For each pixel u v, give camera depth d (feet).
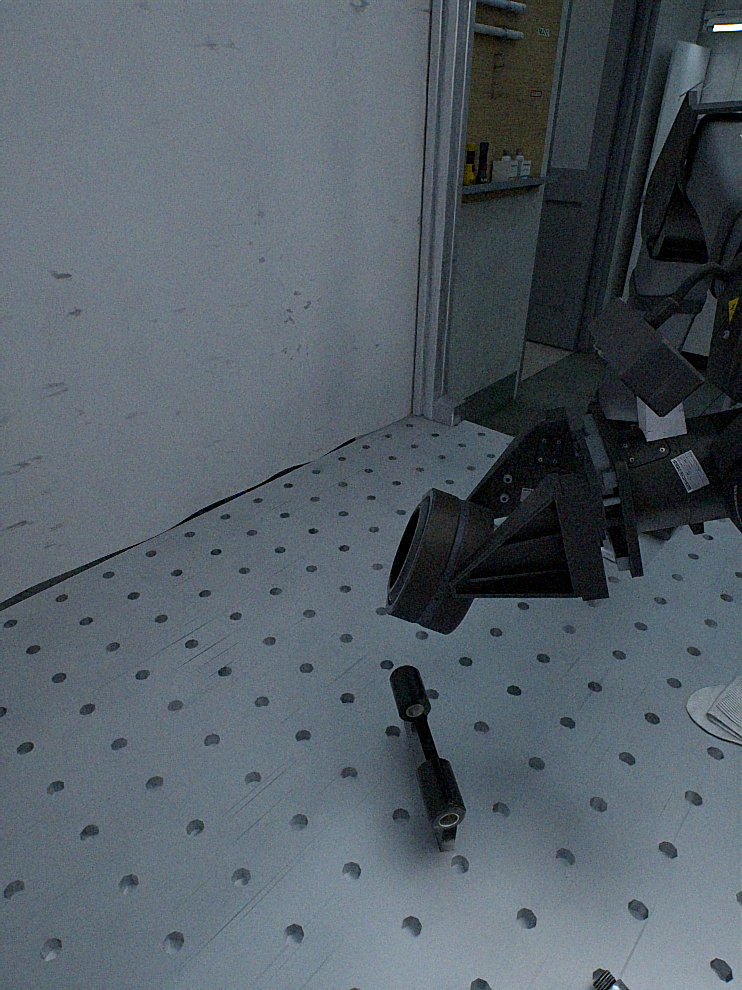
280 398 2.753
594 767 1.615
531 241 9.407
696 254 1.882
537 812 1.508
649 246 1.846
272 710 1.756
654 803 1.531
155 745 1.653
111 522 2.312
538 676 1.875
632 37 10.368
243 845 1.431
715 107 1.417
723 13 10.426
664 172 1.650
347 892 1.347
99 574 2.256
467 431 3.307
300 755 1.635
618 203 11.490
